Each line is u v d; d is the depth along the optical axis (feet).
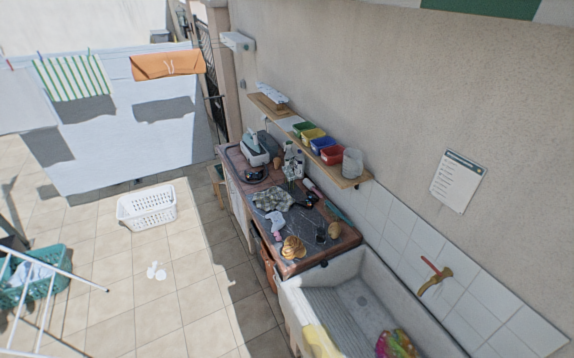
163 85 8.634
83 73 7.015
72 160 8.576
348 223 5.395
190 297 7.345
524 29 2.282
